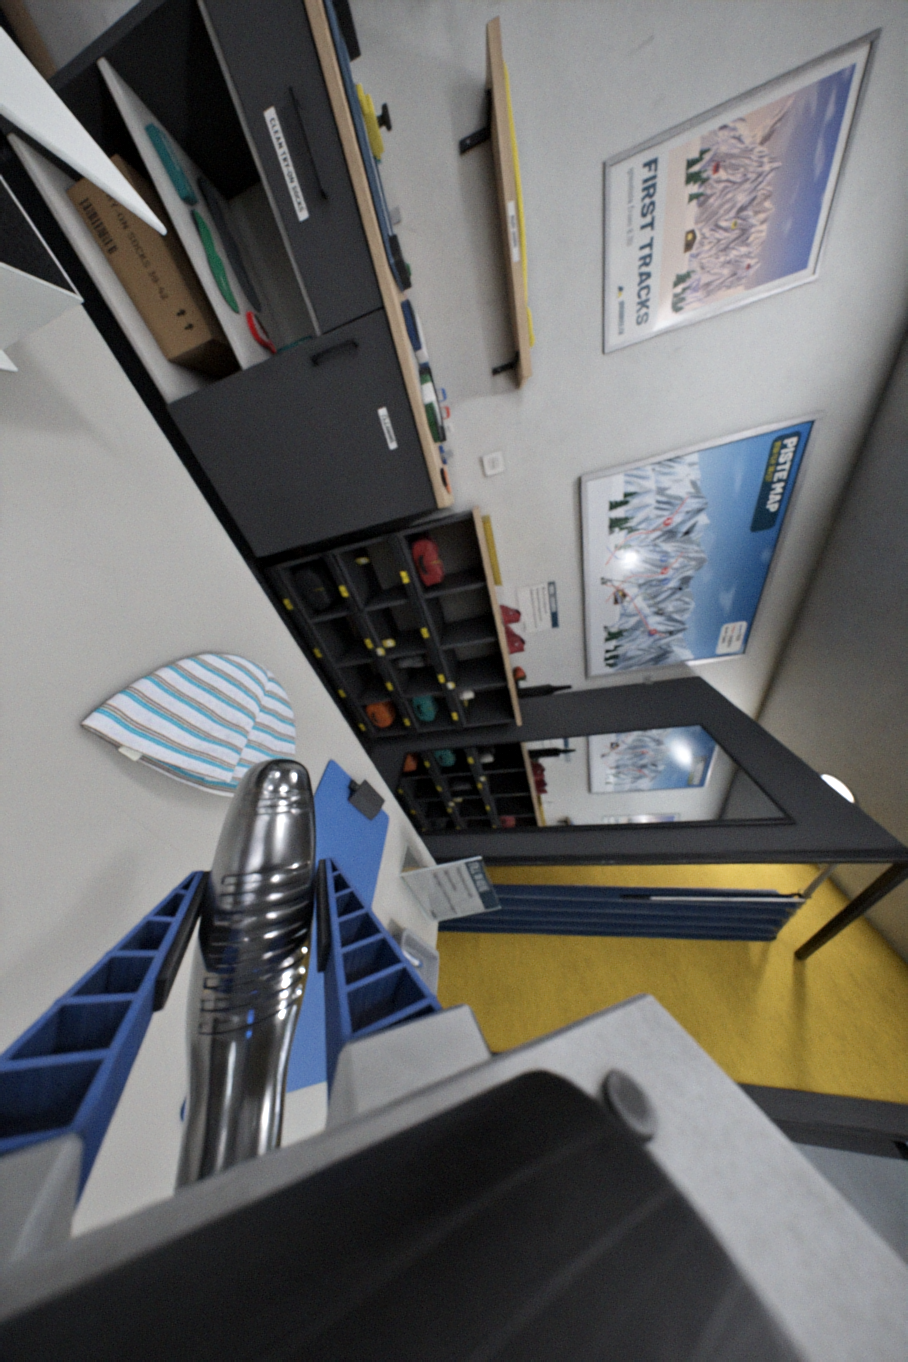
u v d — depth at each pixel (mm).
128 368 1002
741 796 1199
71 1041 57
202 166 900
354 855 461
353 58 709
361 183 714
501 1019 1574
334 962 71
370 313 845
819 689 1582
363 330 859
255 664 334
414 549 1300
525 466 1364
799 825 1084
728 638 1724
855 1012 1340
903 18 761
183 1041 226
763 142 872
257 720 303
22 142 756
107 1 846
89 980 61
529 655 1927
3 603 183
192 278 945
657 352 1127
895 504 1155
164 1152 205
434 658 1544
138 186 824
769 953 1546
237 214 1019
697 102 848
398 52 848
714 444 1244
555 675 1995
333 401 956
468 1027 59
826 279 997
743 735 1444
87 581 222
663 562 1527
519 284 978
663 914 1536
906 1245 1696
